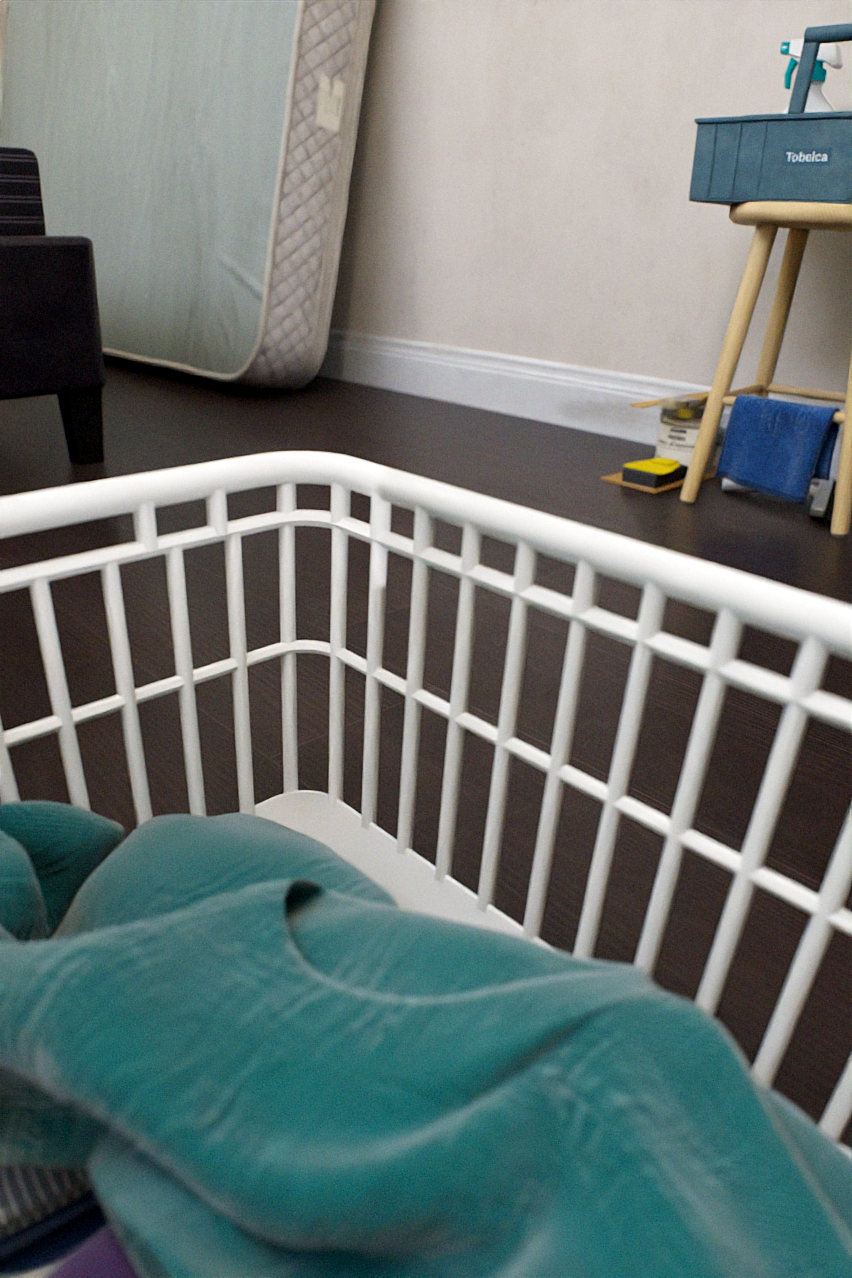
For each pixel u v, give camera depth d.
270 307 2.089
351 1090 0.277
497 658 0.902
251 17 2.019
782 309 1.465
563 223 1.904
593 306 1.907
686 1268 0.228
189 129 2.245
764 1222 0.252
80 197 2.703
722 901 0.577
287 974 0.321
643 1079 0.283
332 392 2.355
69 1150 0.305
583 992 0.310
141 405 2.120
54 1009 0.284
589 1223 0.248
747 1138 0.276
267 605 1.010
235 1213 0.249
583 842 0.631
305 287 2.124
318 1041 0.292
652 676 0.876
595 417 1.965
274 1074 0.281
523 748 0.457
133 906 0.421
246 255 2.113
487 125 1.976
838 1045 0.471
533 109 1.878
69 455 1.594
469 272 2.132
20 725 0.753
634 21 1.659
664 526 1.338
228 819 0.510
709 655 0.371
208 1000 0.301
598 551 0.400
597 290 1.889
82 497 0.449
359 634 0.945
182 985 0.302
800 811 0.672
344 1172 0.249
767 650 0.940
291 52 1.937
